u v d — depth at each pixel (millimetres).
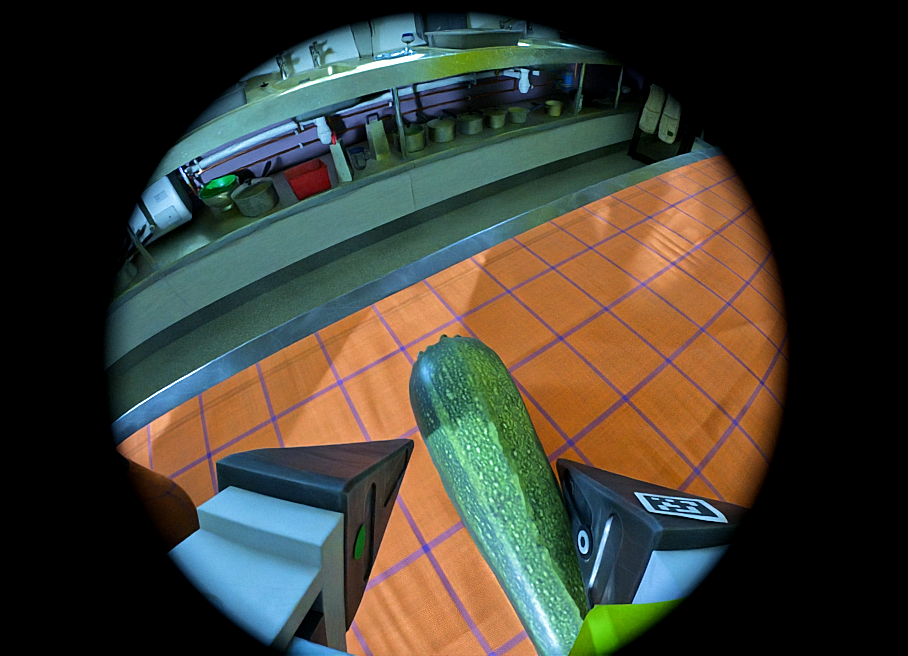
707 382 127
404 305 166
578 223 200
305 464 56
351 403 134
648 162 2255
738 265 171
